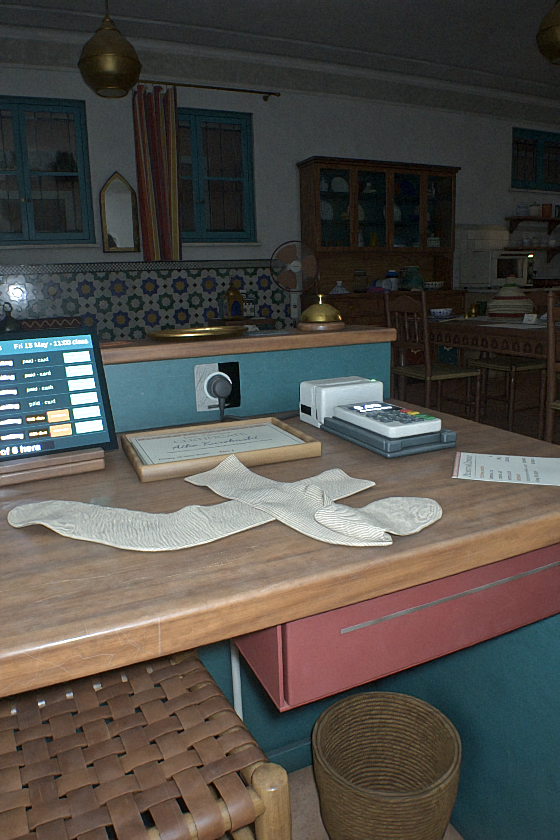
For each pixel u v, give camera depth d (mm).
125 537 528
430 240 5738
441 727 976
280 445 777
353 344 1071
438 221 5869
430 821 855
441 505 589
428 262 5987
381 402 910
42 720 715
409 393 5208
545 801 821
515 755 872
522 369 3638
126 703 745
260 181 5119
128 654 401
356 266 5653
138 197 4595
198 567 475
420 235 5536
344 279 5626
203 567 475
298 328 1101
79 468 723
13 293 4475
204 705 735
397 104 5520
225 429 872
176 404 959
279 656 489
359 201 5542
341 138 5355
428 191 5496
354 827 863
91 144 4504
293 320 5037
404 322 3676
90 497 643
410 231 5491
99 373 780
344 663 511
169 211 4723
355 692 1233
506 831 905
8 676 369
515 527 538
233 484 662
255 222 5205
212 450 762
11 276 4446
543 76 5633
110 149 4568
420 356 5622
